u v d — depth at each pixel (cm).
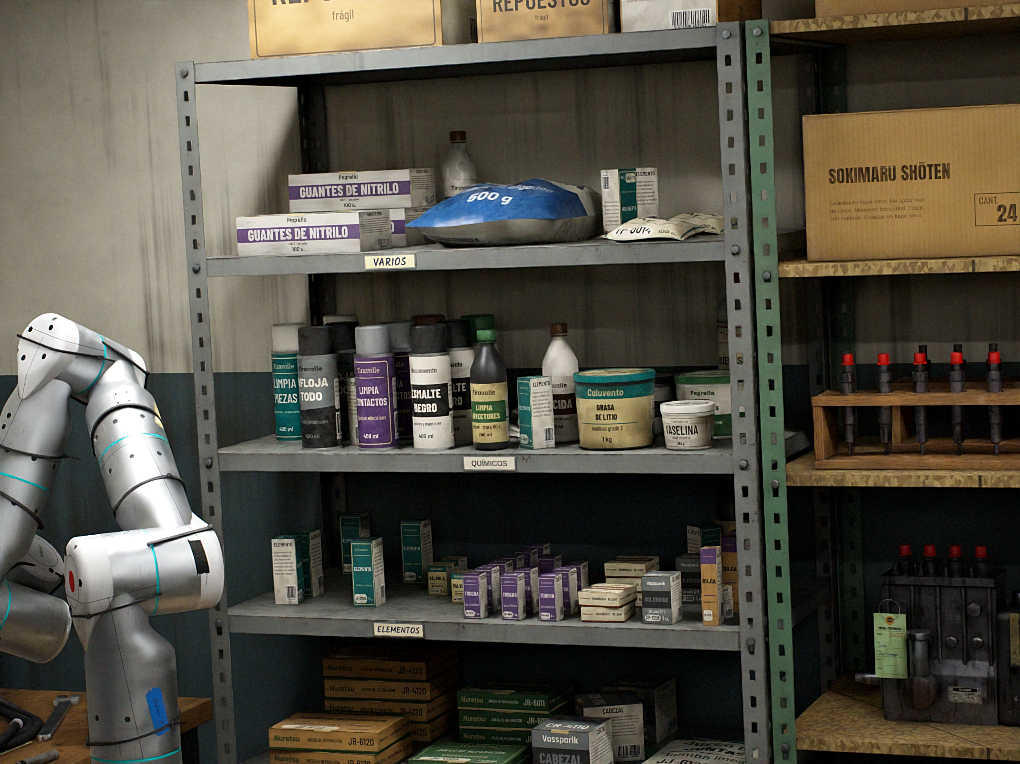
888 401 335.1
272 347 419.1
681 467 342.9
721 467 340.5
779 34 332.9
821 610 384.2
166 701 309.5
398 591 388.9
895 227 334.4
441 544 410.4
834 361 377.8
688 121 384.6
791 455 384.0
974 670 342.8
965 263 323.6
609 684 388.3
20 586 331.4
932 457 336.9
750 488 338.8
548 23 355.8
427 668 391.0
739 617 352.6
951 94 367.5
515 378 401.5
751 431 337.8
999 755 329.2
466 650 410.7
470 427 370.2
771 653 340.2
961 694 343.6
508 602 358.9
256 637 426.9
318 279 413.4
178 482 320.3
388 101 405.1
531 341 399.6
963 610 342.7
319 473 413.8
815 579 381.1
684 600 365.4
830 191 337.2
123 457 320.0
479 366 357.0
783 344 382.5
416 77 401.6
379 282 409.5
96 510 437.2
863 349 377.4
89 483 437.2
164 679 309.1
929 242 332.9
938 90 368.3
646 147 387.9
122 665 306.1
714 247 337.3
